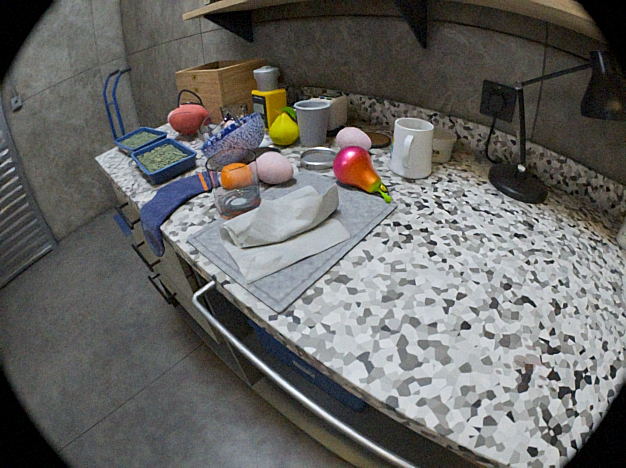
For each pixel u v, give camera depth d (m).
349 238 0.442
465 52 0.572
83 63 1.596
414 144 0.543
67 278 1.615
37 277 1.603
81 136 1.854
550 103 0.490
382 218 0.477
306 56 0.880
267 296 0.362
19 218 1.541
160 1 1.217
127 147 0.748
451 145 0.616
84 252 1.837
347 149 0.526
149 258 0.969
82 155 1.924
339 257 0.412
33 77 1.289
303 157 0.666
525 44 0.460
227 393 1.106
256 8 0.885
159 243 0.494
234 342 0.328
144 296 1.527
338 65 0.826
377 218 0.477
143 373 1.144
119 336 1.297
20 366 0.998
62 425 0.817
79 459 0.709
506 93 0.548
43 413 0.828
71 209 1.991
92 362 1.145
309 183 0.571
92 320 1.360
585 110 0.340
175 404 1.041
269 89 0.756
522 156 0.518
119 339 1.282
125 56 1.866
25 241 1.623
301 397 0.273
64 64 1.464
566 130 0.490
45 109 1.494
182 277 0.679
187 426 0.965
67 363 1.107
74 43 1.445
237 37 1.021
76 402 0.943
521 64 0.494
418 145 0.542
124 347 1.247
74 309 1.408
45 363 1.069
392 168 0.599
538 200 0.499
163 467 0.796
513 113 0.570
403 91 0.742
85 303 1.455
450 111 0.683
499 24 0.475
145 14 1.383
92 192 2.116
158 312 1.442
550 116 0.505
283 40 0.899
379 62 0.738
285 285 0.376
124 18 1.608
